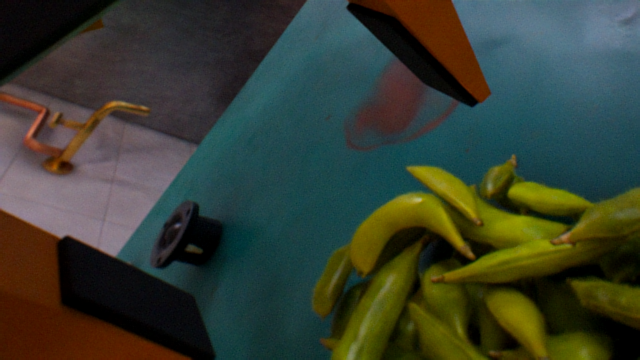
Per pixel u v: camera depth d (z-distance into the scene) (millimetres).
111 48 1650
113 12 1633
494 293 147
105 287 98
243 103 498
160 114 1724
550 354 129
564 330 141
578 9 227
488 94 119
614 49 201
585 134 189
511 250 150
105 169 1350
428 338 144
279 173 354
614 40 203
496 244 161
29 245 98
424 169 199
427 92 276
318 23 469
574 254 142
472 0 295
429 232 193
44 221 1061
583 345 128
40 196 1130
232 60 1754
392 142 274
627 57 194
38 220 1056
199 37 1713
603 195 171
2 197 1075
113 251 1066
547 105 209
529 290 153
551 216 181
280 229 311
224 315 305
